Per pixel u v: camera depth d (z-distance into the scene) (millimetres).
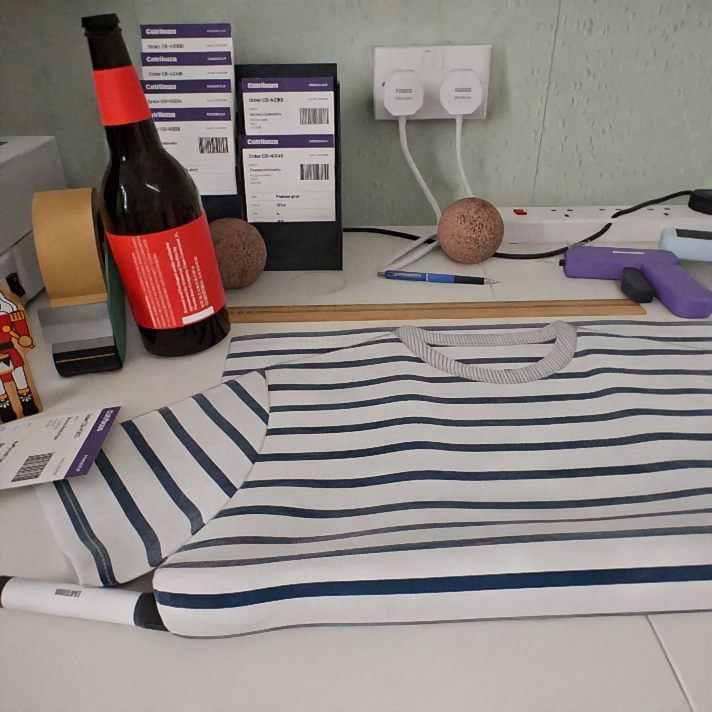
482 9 771
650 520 354
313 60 799
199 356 583
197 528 375
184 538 369
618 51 796
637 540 326
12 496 424
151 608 325
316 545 349
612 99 825
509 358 553
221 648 325
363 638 329
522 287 706
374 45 785
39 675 313
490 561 315
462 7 769
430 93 791
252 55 796
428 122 839
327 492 408
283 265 751
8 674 314
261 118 726
